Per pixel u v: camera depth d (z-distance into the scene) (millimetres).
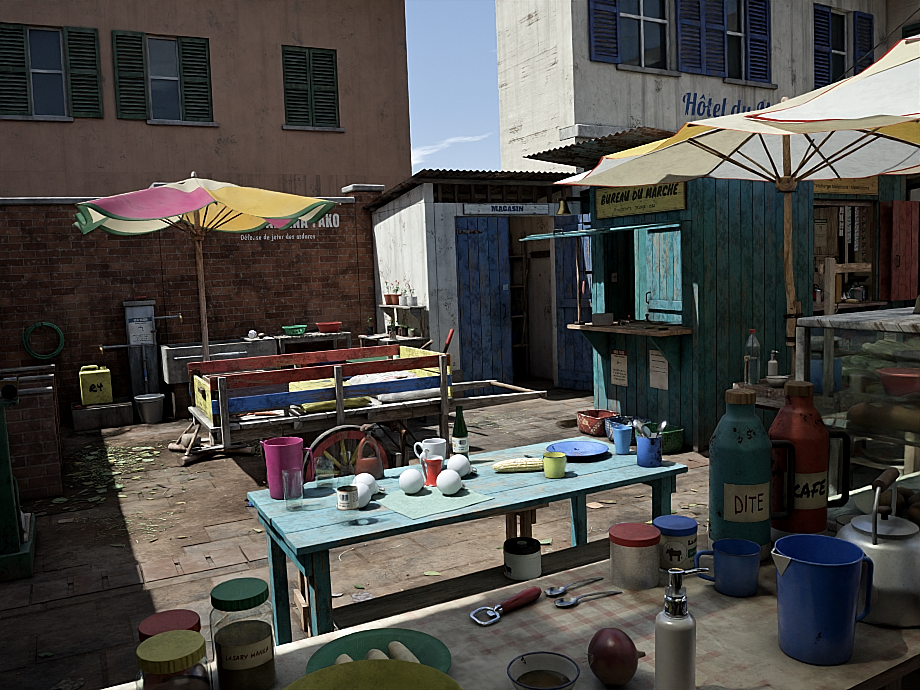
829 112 3410
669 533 1333
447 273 8000
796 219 5936
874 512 1115
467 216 8141
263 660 996
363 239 9110
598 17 8801
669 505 2644
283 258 8682
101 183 10586
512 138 9950
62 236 7600
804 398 1420
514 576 2430
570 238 8398
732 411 1379
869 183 8033
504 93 10025
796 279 5989
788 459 1397
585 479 2521
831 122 3397
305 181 11954
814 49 10629
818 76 10737
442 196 8641
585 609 1219
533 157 6363
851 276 8823
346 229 9006
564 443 2934
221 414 4070
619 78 9010
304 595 3023
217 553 3922
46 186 10263
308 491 2505
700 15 9475
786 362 6013
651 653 1070
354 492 2144
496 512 2275
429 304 7931
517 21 9603
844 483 1456
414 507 2292
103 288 7821
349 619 2198
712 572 1340
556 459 2529
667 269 7457
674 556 1336
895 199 8298
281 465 2401
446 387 4695
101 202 4942
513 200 9489
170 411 8113
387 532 2111
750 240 5712
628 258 6704
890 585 1094
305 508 2324
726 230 5585
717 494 1388
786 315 4446
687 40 9463
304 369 4298
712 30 9648
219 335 8416
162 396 7611
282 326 8740
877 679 986
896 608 1092
